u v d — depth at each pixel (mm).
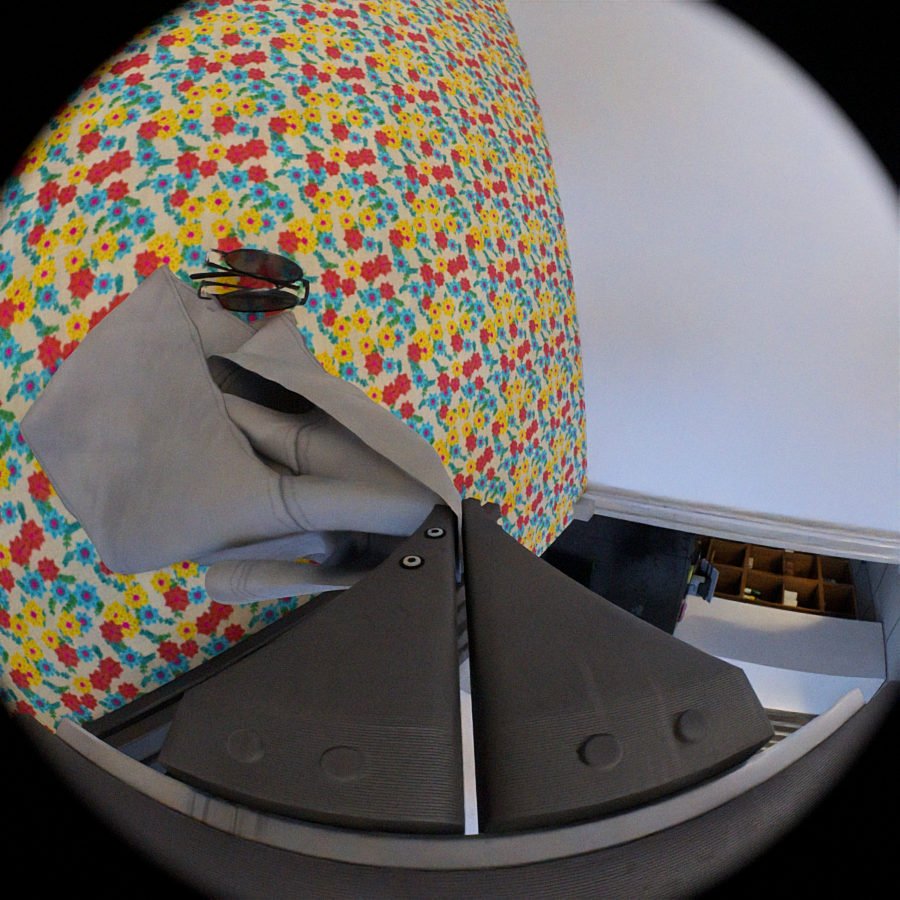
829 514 372
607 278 514
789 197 284
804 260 307
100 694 143
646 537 1869
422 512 96
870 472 310
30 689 96
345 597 59
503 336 427
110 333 145
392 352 315
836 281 283
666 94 322
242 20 132
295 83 195
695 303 441
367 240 280
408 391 333
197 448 146
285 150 211
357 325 287
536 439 504
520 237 435
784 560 2209
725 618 1927
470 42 321
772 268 346
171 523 137
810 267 305
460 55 314
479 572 65
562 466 573
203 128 160
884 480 291
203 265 192
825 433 357
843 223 239
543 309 488
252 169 198
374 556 148
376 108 256
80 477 148
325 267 258
